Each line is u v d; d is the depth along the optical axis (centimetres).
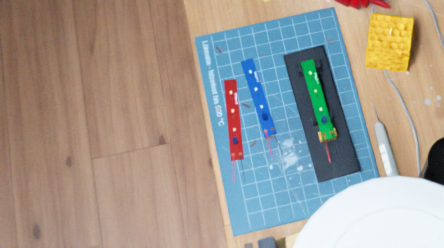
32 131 198.7
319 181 110.1
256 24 119.3
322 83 115.1
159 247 188.5
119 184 193.9
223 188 110.9
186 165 195.4
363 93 115.6
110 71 204.2
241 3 120.9
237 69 116.8
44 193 193.2
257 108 114.5
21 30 208.4
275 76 116.4
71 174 194.8
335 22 119.3
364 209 67.5
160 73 203.9
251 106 114.8
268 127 113.5
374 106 114.9
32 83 203.2
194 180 194.1
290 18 119.6
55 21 209.2
